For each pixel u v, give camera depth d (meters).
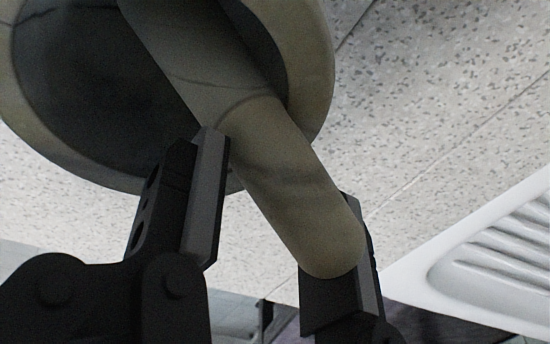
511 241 0.482
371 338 0.092
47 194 0.308
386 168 0.286
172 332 0.067
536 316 0.550
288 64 0.108
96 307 0.067
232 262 0.384
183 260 0.075
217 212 0.087
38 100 0.122
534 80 0.231
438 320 1.117
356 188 0.303
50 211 0.324
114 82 0.156
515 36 0.211
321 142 0.267
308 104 0.118
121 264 0.074
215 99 0.110
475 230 0.379
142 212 0.091
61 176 0.293
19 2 0.095
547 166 0.314
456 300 0.495
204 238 0.082
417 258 0.416
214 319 2.811
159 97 0.165
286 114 0.111
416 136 0.263
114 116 0.150
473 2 0.198
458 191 0.305
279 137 0.103
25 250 2.141
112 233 0.347
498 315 0.524
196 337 0.069
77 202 0.315
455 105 0.245
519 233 0.488
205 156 0.094
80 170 0.139
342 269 0.095
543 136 0.263
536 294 0.539
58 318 0.059
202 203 0.086
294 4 0.096
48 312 0.058
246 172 0.104
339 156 0.277
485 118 0.252
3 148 0.272
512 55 0.219
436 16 0.203
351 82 0.232
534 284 0.529
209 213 0.086
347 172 0.289
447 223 0.336
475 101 0.242
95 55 0.151
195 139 0.106
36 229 0.343
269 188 0.100
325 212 0.095
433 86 0.234
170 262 0.073
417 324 1.139
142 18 0.126
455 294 0.494
